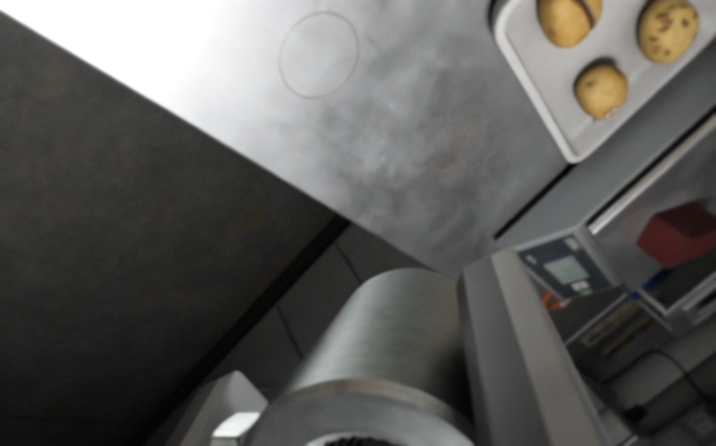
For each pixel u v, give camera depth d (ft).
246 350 5.850
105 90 3.821
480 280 0.193
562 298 2.601
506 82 1.527
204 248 5.349
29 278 4.644
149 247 5.018
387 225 1.743
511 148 1.757
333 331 0.226
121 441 7.123
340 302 5.161
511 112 1.630
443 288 0.279
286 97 1.231
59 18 0.912
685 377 4.867
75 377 5.815
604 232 1.827
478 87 1.490
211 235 5.270
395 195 1.655
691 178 1.847
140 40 0.998
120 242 4.824
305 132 1.327
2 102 3.564
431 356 0.184
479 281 0.192
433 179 1.685
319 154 1.398
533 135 1.762
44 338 5.212
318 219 5.817
